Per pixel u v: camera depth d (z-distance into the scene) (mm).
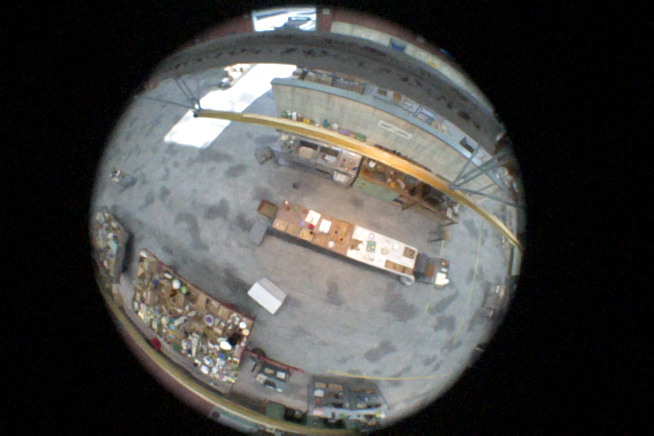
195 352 2791
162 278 3213
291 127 2004
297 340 3692
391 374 3358
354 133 3143
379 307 3864
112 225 3429
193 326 2996
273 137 4935
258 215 4386
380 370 3419
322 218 3611
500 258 4011
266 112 5203
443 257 4115
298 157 3793
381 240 3507
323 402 2551
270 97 5402
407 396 3037
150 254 3350
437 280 3207
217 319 2962
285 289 3985
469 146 4591
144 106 6095
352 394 2886
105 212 3591
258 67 6045
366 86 5638
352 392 2905
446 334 3551
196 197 4511
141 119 5728
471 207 1831
